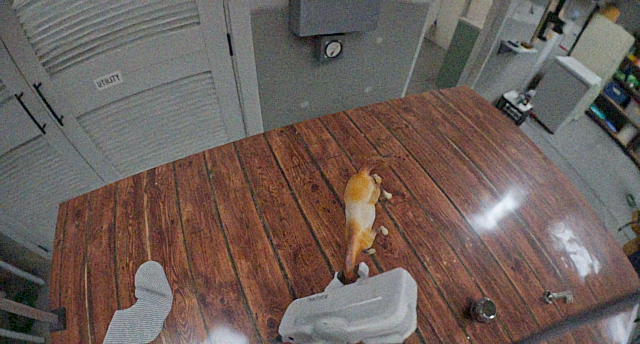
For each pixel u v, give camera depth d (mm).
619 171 1989
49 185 809
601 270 480
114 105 761
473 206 645
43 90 550
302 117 1286
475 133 860
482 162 761
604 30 1643
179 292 474
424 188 681
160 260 515
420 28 1121
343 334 257
